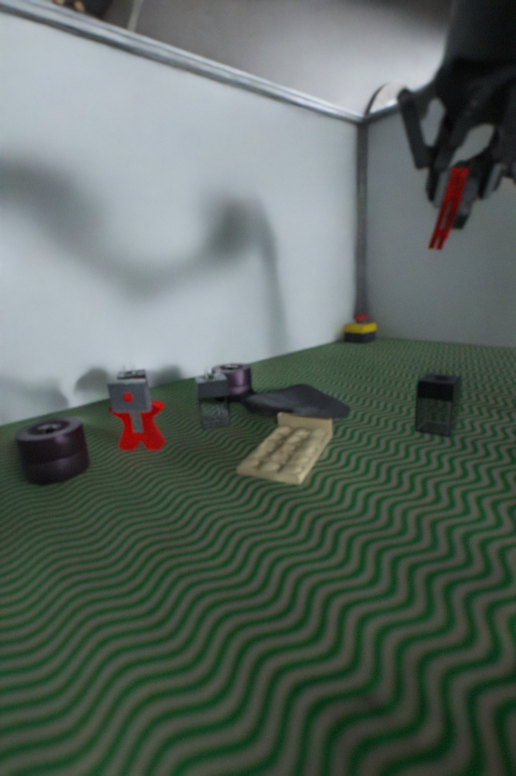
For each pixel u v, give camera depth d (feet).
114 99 2.247
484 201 3.112
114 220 2.360
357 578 0.931
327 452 1.581
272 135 3.035
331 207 3.622
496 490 1.247
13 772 0.600
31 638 0.828
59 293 2.228
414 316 3.761
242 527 1.146
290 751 0.604
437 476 1.351
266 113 2.962
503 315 3.200
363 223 3.876
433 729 0.620
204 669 0.739
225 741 0.622
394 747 0.600
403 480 1.340
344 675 0.711
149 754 0.612
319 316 3.772
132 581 0.967
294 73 5.843
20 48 1.927
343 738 0.616
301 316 3.603
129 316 2.523
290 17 5.623
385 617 0.823
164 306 2.674
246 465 1.443
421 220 3.504
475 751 0.589
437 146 1.126
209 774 0.582
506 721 0.625
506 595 0.857
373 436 1.701
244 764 0.592
